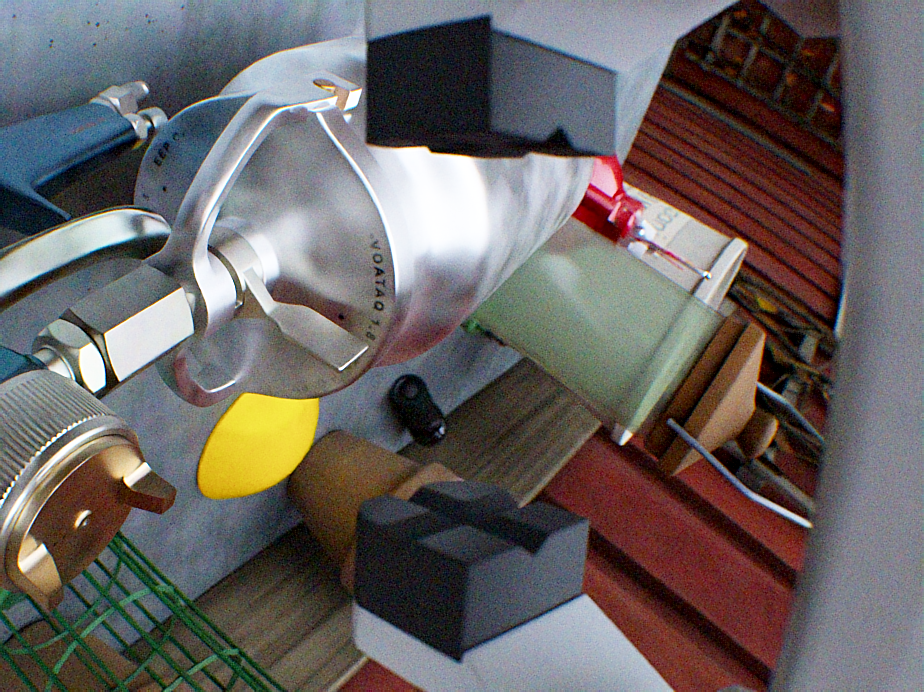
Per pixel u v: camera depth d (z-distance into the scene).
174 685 0.276
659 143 1.947
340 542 0.540
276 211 0.176
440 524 0.075
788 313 1.251
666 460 0.299
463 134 0.058
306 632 0.576
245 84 0.196
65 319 0.149
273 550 0.623
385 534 0.072
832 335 1.202
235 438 0.445
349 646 0.576
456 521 0.077
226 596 0.582
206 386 0.213
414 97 0.060
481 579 0.065
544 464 0.776
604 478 0.826
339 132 0.163
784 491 0.858
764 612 0.737
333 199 0.169
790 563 0.805
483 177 0.187
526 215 0.215
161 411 0.389
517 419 0.817
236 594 0.585
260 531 0.595
